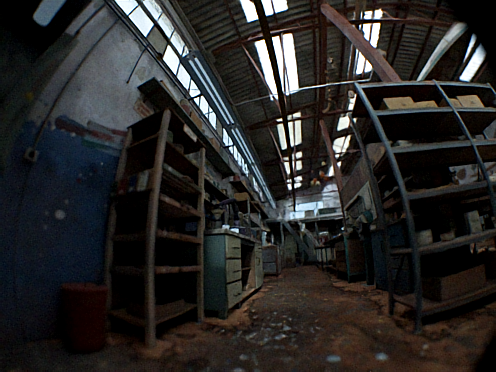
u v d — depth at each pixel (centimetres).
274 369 67.1
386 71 146.1
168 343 95.7
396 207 112.6
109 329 102.2
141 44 171.4
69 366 50.2
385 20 220.6
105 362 62.7
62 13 53.0
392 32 313.4
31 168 75.8
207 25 330.1
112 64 134.0
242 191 487.9
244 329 123.8
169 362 74.2
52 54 55.8
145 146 142.1
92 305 77.0
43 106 79.9
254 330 121.0
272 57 157.8
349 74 407.4
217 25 335.3
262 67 470.8
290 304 186.4
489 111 54.4
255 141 818.6
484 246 134.8
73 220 101.6
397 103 103.7
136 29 153.4
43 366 42.4
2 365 28.9
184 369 68.9
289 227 823.0
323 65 371.3
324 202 1410.3
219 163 342.5
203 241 175.1
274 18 326.6
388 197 193.9
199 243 162.2
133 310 107.0
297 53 431.9
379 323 89.6
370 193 281.9
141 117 175.0
